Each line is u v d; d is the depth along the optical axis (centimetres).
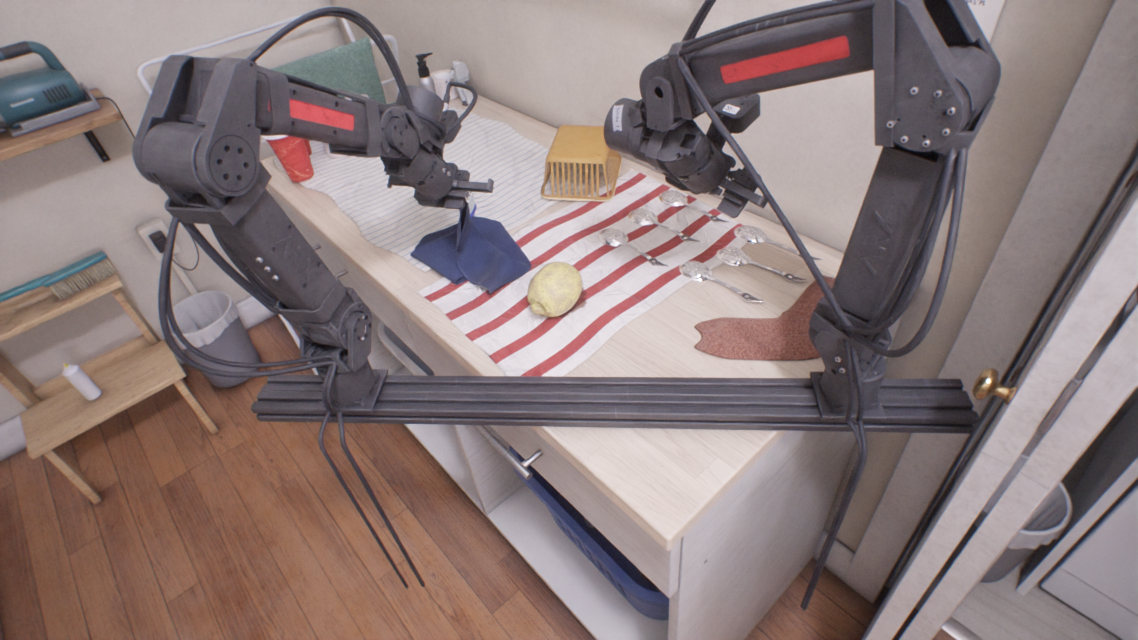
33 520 176.2
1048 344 51.8
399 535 161.9
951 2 46.8
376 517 166.4
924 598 138.1
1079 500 133.8
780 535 108.8
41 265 178.8
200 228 203.4
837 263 96.3
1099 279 46.5
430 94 82.0
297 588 154.0
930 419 70.7
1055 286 75.6
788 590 142.4
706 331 87.7
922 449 104.5
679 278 97.0
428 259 104.5
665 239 104.9
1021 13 66.0
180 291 208.4
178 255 202.7
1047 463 57.5
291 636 145.5
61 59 161.1
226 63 52.6
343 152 76.3
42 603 157.5
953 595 76.2
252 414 197.9
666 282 96.7
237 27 184.3
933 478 105.9
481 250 106.1
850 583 140.6
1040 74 67.5
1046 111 68.7
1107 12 60.9
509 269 99.0
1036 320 79.5
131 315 182.6
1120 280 45.6
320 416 81.8
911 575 80.2
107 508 176.8
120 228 187.9
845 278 61.4
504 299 97.4
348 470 178.5
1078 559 124.9
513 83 144.2
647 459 73.6
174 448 190.7
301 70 150.7
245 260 63.5
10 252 172.5
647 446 74.9
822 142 91.6
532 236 109.3
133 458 189.4
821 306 64.8
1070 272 83.4
